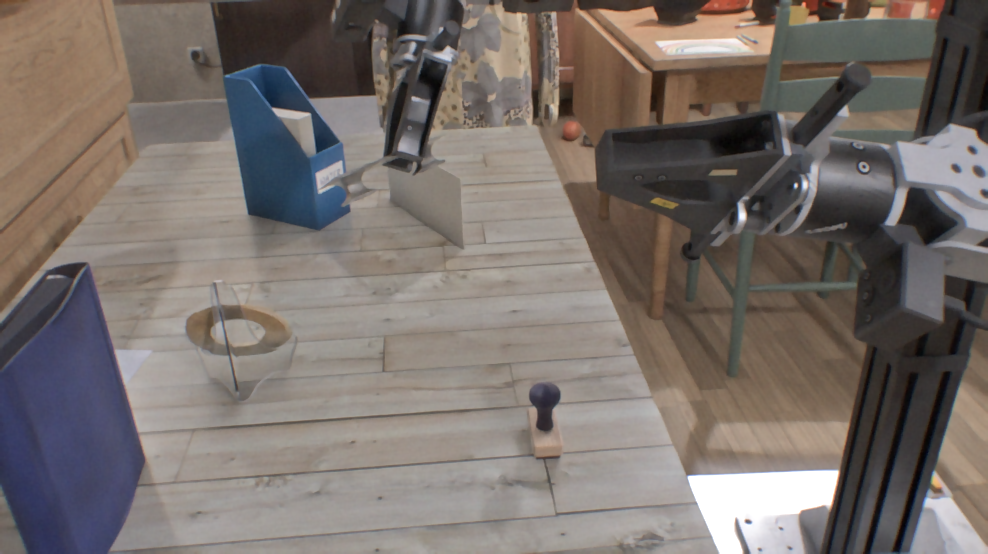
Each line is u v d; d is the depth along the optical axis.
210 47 4.009
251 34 3.610
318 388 0.797
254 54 3.650
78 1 1.487
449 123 2.074
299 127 1.065
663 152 0.421
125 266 1.042
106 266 1.044
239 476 0.689
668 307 2.371
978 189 0.424
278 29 3.610
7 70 1.215
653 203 0.437
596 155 0.432
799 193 0.409
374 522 0.638
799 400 1.968
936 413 0.767
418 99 0.688
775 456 1.794
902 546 0.838
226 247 1.084
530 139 1.441
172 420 0.759
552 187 1.240
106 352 0.641
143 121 3.341
